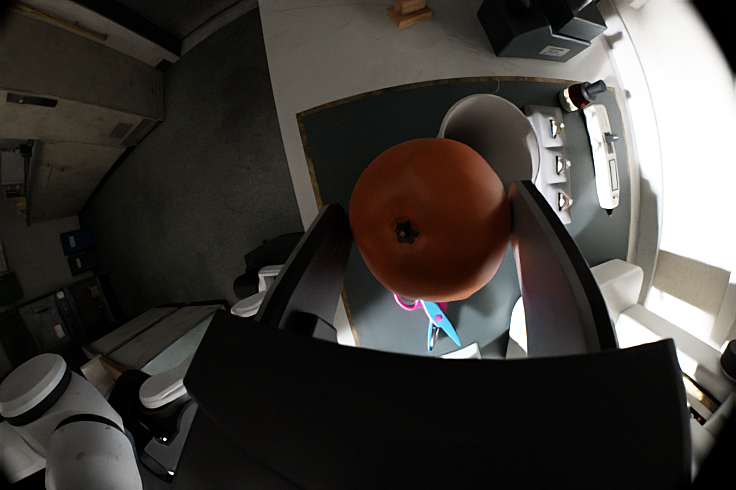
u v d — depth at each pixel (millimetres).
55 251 1128
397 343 269
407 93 195
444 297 68
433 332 252
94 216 1532
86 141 706
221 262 1294
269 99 1000
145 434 150
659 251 124
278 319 53
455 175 52
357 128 213
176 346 801
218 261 1296
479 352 256
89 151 801
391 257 71
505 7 103
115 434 56
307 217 244
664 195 104
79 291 1413
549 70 150
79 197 1202
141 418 197
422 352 268
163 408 209
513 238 62
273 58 201
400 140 210
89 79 442
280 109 217
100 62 468
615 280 144
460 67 176
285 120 220
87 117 556
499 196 53
